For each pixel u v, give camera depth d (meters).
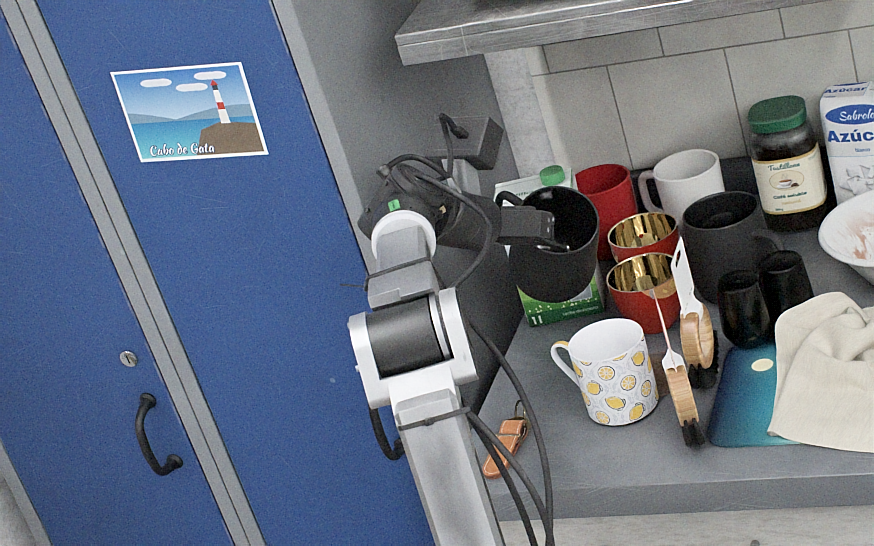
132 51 1.738
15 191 1.873
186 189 1.813
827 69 2.038
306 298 1.849
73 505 2.111
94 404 2.012
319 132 1.733
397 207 1.528
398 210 1.521
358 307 1.837
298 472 1.987
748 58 2.056
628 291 1.868
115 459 2.051
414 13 1.754
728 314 1.799
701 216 1.944
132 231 1.862
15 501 2.204
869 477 1.597
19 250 1.916
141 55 1.738
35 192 1.867
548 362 1.919
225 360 1.925
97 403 2.010
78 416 2.029
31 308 1.957
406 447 1.343
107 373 1.981
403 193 1.562
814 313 1.823
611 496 1.689
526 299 1.978
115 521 2.107
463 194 1.660
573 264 1.770
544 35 1.667
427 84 1.964
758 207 1.884
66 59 1.764
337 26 1.753
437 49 1.706
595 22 1.646
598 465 1.719
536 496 1.325
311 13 1.700
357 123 1.775
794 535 1.707
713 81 2.084
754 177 2.127
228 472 2.015
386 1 1.878
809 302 1.821
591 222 1.809
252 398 1.945
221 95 1.737
